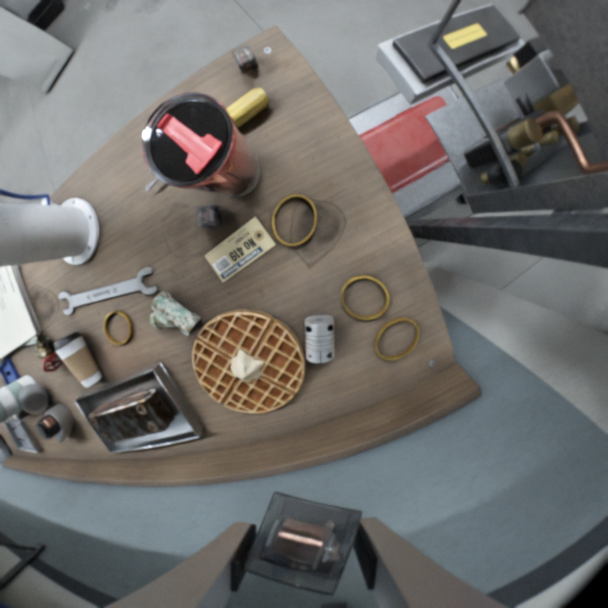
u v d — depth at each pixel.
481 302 0.429
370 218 0.348
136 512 0.340
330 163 0.357
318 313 0.378
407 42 0.372
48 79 1.512
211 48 1.261
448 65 0.269
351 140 0.345
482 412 0.222
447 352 0.325
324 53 1.110
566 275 0.804
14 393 0.520
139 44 1.378
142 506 0.355
